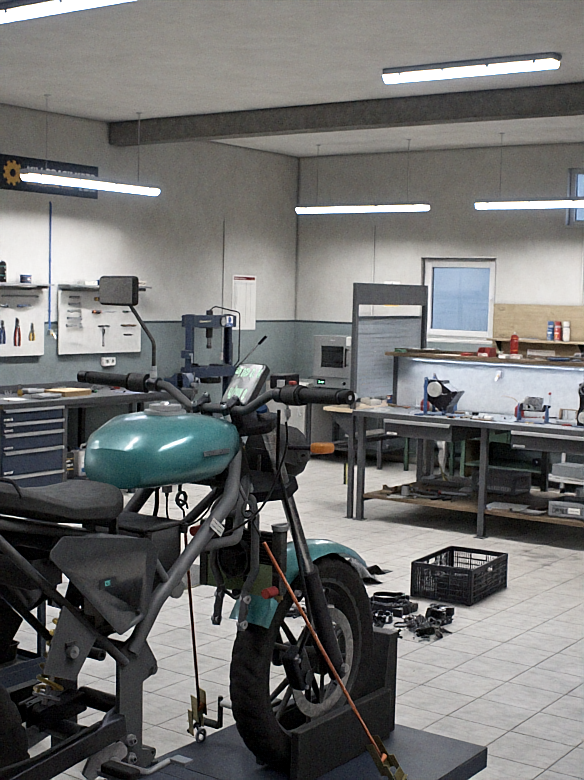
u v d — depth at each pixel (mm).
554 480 11009
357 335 9809
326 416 13670
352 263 13536
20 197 10541
